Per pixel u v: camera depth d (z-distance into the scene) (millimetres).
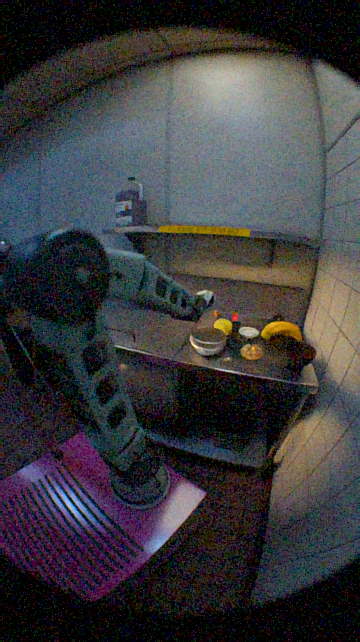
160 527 410
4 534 253
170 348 812
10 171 1331
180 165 967
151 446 434
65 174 1190
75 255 195
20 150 1203
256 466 925
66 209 1307
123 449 349
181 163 960
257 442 1071
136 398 983
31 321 225
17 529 291
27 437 1179
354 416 408
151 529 402
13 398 1501
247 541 669
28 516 348
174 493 516
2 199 1500
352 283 549
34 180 1290
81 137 1033
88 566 262
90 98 873
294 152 751
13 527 292
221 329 915
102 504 457
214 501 916
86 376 251
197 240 1117
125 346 827
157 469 458
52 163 1179
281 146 759
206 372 735
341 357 571
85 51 438
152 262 1261
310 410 732
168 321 1046
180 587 446
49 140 1097
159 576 503
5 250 307
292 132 702
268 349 833
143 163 1018
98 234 1305
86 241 207
